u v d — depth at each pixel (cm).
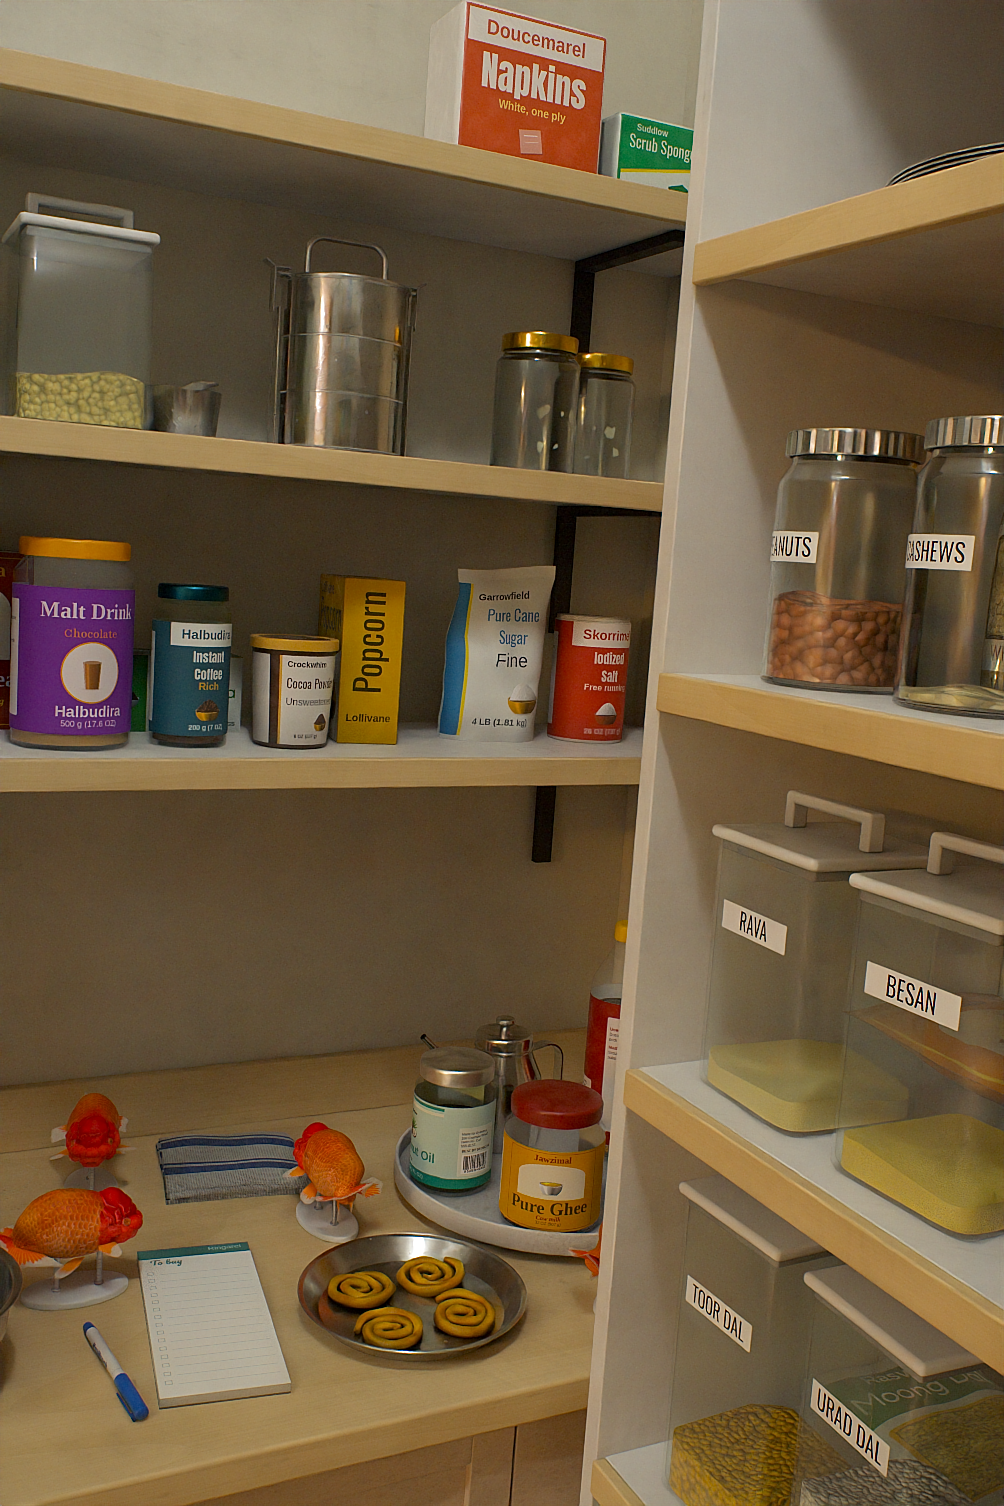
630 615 173.3
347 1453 105.4
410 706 162.1
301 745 134.0
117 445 116.9
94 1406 105.8
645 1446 112.2
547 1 156.5
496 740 149.8
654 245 147.4
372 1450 106.3
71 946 148.9
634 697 175.4
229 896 155.8
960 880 87.8
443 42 138.4
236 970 157.5
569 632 152.9
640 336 168.1
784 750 107.9
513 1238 131.6
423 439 157.8
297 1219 137.0
